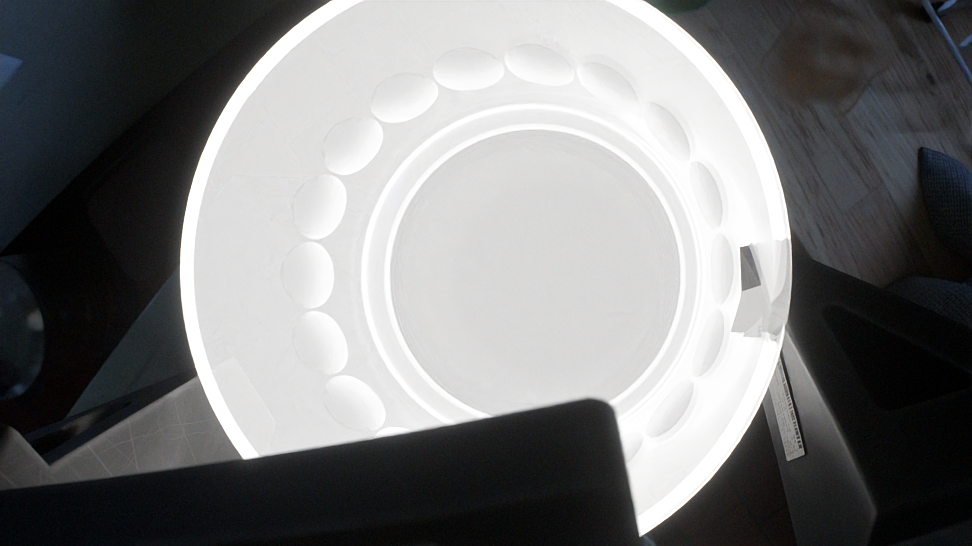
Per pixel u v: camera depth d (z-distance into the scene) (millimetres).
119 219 1154
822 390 67
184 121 1331
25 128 898
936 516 56
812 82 435
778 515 1432
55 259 1157
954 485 53
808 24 430
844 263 450
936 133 438
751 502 1428
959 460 55
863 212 446
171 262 1167
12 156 936
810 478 76
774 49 433
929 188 437
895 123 438
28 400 1037
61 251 1218
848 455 61
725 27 431
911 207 445
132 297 1346
